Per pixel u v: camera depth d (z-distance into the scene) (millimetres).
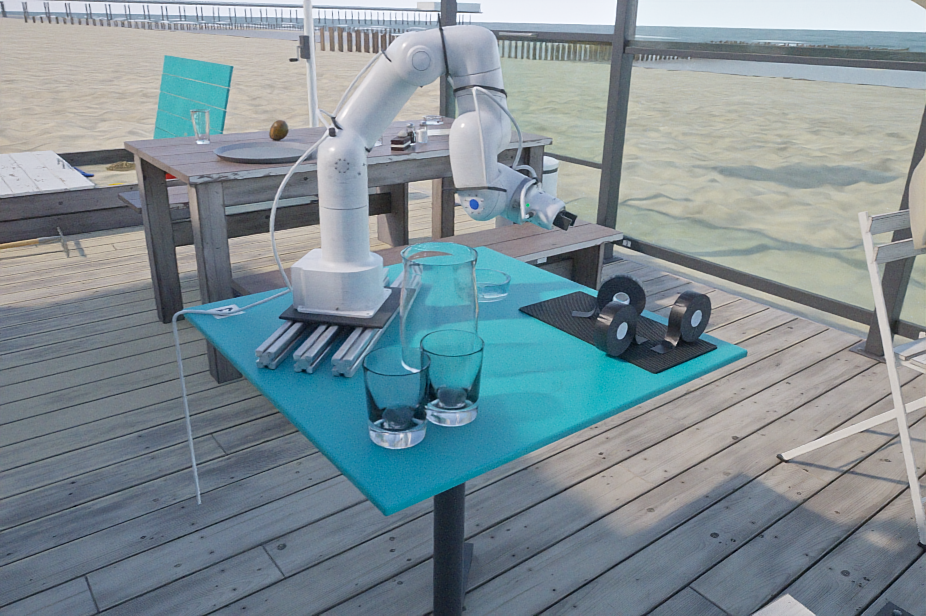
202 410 2388
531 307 1316
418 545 1797
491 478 2068
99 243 4094
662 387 1047
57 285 3460
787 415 2441
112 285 3477
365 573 1702
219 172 2311
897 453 2234
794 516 1935
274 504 1936
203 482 2022
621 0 3512
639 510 1946
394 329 1219
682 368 1104
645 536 1848
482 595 1646
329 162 1110
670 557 1776
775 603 1016
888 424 2398
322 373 1063
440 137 3103
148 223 2891
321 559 1745
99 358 2732
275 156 2574
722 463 2164
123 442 2200
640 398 1018
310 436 907
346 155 1108
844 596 1666
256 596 1628
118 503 1927
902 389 2635
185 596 1624
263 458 2138
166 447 2186
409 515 1906
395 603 1617
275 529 1841
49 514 1883
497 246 2670
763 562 1766
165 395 2477
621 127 3739
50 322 3038
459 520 1352
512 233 2839
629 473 2105
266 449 2182
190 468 2083
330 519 1884
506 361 1114
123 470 2065
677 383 1067
